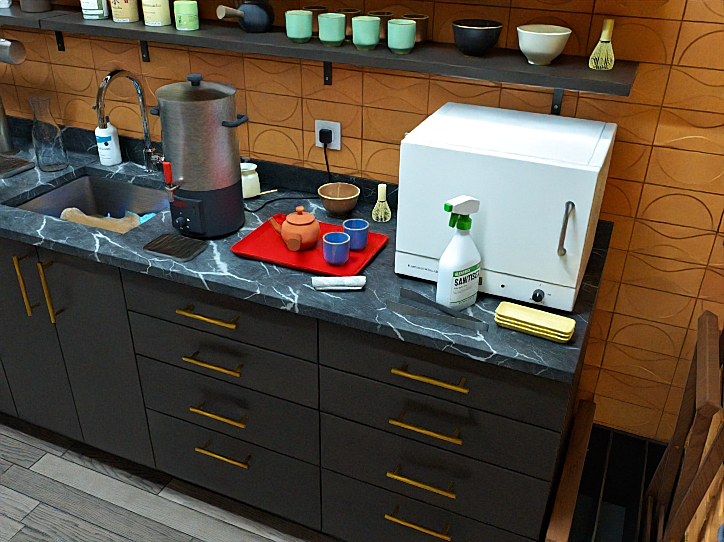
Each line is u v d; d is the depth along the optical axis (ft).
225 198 6.084
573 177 4.696
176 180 5.885
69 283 6.451
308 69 6.623
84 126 8.146
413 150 5.088
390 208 6.899
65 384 7.252
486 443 5.271
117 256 5.928
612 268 6.292
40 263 6.281
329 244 5.652
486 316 5.186
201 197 5.989
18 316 7.034
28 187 7.230
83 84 7.857
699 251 5.906
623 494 7.277
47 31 7.717
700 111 5.411
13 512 7.191
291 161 7.183
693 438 4.907
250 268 5.779
